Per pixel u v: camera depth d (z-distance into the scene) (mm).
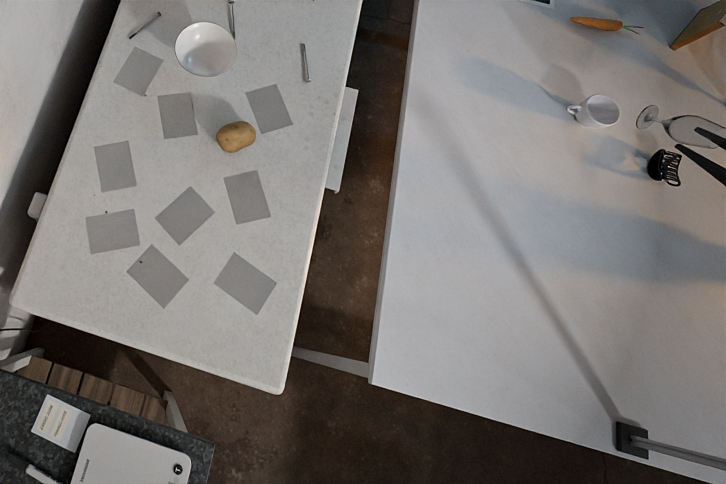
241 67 1202
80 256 1062
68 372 1600
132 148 1137
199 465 1008
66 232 1078
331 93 1184
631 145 1316
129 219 1087
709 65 1391
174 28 1233
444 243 1233
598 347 1163
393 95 2191
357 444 1777
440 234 1240
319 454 1766
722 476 1086
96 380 1593
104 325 1021
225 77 1193
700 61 1394
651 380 1143
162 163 1127
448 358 1153
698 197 1275
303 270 1059
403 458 1765
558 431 1109
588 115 1277
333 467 1754
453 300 1192
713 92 1365
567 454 1774
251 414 1802
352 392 1828
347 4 1259
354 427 1793
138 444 1002
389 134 2135
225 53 1153
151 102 1172
